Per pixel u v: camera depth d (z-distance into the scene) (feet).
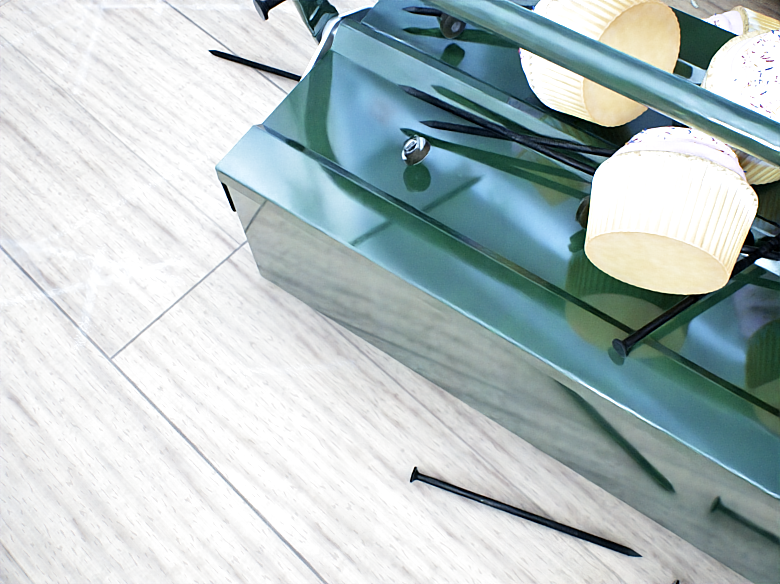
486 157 1.225
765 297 1.101
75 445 1.384
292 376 1.428
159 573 1.282
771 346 1.069
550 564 1.268
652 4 1.078
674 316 1.055
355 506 1.320
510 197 1.191
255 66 1.749
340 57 1.327
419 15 1.376
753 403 1.022
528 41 0.923
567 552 1.275
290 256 1.339
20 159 1.670
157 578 1.279
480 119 1.195
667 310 1.057
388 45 1.293
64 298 1.516
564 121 1.254
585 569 1.262
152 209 1.601
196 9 1.850
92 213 1.602
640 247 0.986
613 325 1.078
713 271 0.979
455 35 1.320
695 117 0.864
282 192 1.195
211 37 1.808
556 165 1.213
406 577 1.266
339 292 1.333
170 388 1.426
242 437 1.380
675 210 0.943
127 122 1.705
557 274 1.131
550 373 1.072
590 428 1.152
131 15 1.848
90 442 1.385
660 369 1.046
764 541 1.097
